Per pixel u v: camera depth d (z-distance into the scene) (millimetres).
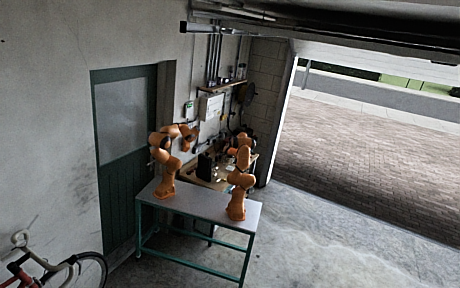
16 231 1486
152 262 2813
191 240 3160
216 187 2827
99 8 1568
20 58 1290
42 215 1652
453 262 3398
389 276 3054
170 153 2750
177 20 2205
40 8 1300
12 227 1510
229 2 1857
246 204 2564
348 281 2916
